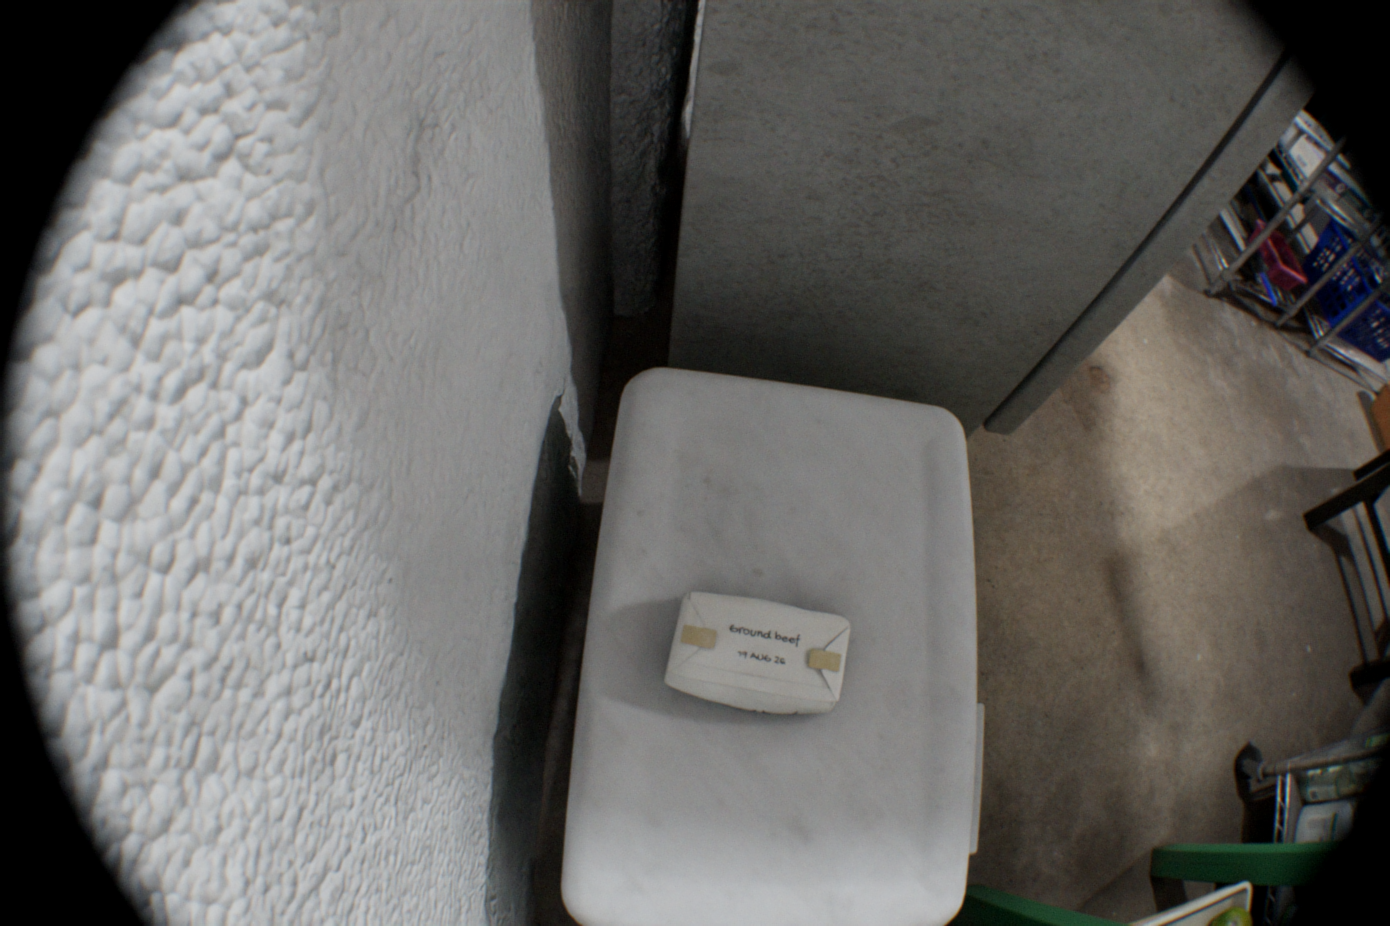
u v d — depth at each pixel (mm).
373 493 265
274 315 170
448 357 354
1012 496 1089
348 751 245
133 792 99
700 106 510
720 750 528
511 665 590
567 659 902
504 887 561
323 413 213
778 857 494
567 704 877
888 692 562
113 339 95
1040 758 908
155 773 111
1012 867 832
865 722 549
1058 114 452
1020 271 657
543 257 541
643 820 496
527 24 344
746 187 600
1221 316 1422
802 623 539
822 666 525
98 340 90
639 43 627
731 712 542
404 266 265
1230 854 647
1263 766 834
